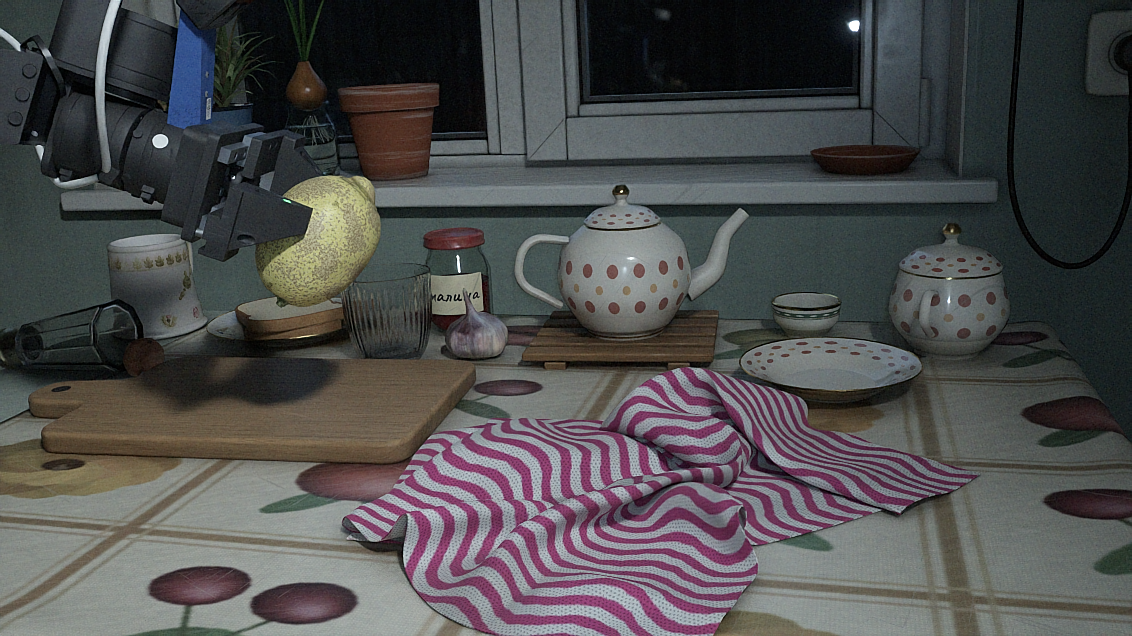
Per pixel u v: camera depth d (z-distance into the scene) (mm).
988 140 1089
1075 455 681
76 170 656
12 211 1433
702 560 567
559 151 1362
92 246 1413
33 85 619
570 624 507
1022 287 1119
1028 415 757
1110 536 572
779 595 531
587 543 594
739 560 556
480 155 1413
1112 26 1024
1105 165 1066
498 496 652
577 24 1334
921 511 615
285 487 696
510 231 1252
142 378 898
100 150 620
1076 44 1044
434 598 541
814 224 1158
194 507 670
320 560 592
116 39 636
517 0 1343
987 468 670
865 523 604
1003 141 1086
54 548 621
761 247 1180
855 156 1137
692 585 538
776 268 1182
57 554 613
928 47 1232
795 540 588
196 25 627
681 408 702
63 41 624
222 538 625
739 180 1157
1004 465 673
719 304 1210
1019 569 543
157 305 1091
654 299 917
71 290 1441
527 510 602
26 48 685
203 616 536
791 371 867
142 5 1468
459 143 1419
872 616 507
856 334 984
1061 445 699
